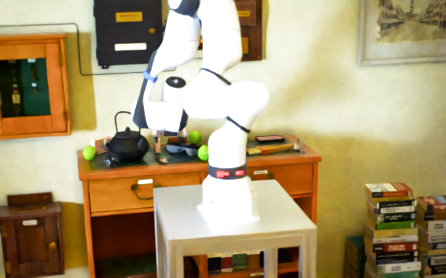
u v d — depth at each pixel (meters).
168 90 2.232
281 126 3.024
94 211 2.571
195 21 2.122
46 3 2.672
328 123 3.067
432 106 3.151
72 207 2.932
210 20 1.976
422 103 3.136
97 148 2.746
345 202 3.201
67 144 2.849
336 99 3.042
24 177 2.851
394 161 3.192
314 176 2.719
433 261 3.073
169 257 1.880
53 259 2.845
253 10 2.787
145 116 2.205
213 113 1.974
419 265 2.998
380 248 2.953
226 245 1.901
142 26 2.683
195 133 2.841
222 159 2.015
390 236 2.953
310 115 3.038
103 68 2.785
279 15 2.878
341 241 3.257
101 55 2.682
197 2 1.997
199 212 2.064
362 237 3.219
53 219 2.795
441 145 3.220
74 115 2.820
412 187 3.252
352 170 3.160
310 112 3.034
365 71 3.032
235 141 2.001
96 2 2.621
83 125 2.840
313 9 2.902
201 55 2.858
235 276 2.779
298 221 1.976
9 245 2.788
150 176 2.577
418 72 3.087
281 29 2.898
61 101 2.699
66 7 2.692
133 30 2.680
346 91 3.041
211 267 2.779
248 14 2.786
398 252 2.973
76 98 2.802
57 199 2.908
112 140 2.641
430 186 3.272
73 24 2.716
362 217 3.243
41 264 2.840
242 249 1.913
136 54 2.709
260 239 1.913
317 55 2.964
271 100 2.980
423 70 3.089
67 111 2.715
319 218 3.196
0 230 2.762
